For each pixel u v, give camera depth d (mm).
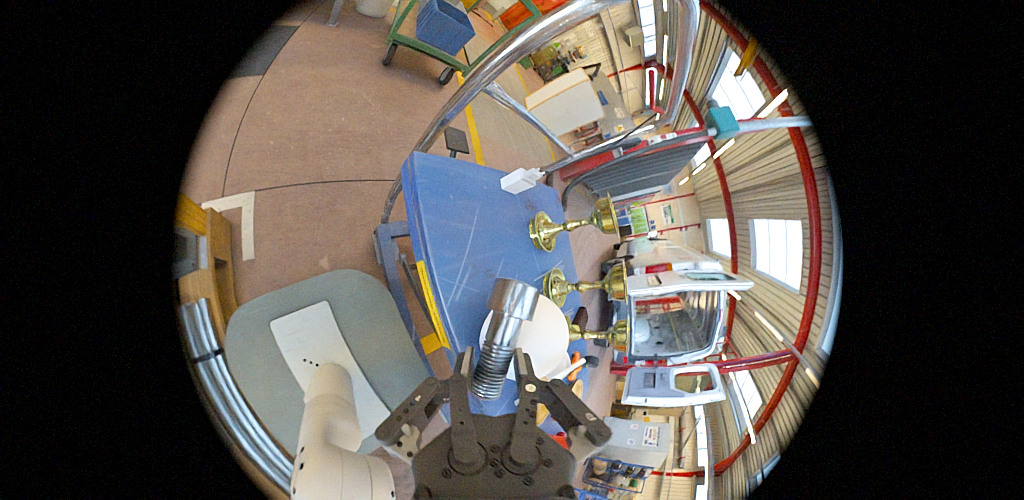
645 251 3438
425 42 493
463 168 262
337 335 264
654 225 9419
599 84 5338
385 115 617
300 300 218
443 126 220
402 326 396
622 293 285
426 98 809
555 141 350
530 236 384
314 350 215
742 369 1522
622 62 4086
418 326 696
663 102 6093
